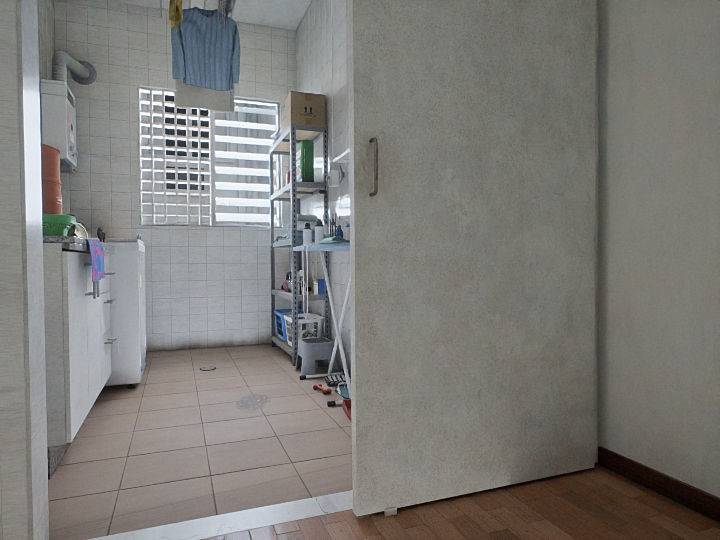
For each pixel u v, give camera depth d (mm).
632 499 1558
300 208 4457
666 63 1562
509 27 1602
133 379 2942
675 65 1534
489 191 1586
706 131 1448
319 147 3895
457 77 1536
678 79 1526
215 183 4405
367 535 1366
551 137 1672
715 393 1435
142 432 2204
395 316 1475
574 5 1696
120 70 4068
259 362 3704
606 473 1748
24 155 1173
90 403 2147
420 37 1487
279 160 4606
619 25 1724
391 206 1463
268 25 4474
